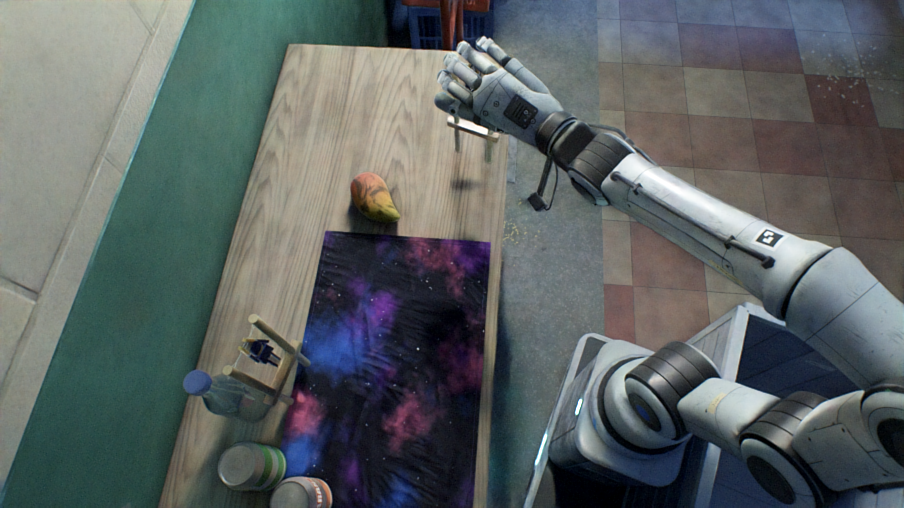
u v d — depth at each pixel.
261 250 1.018
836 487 0.584
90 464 0.691
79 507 0.675
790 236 0.511
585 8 2.388
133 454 0.779
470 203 1.048
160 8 0.767
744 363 1.339
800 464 0.598
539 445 1.653
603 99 2.181
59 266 0.618
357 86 1.172
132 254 0.748
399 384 0.909
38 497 0.608
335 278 0.990
